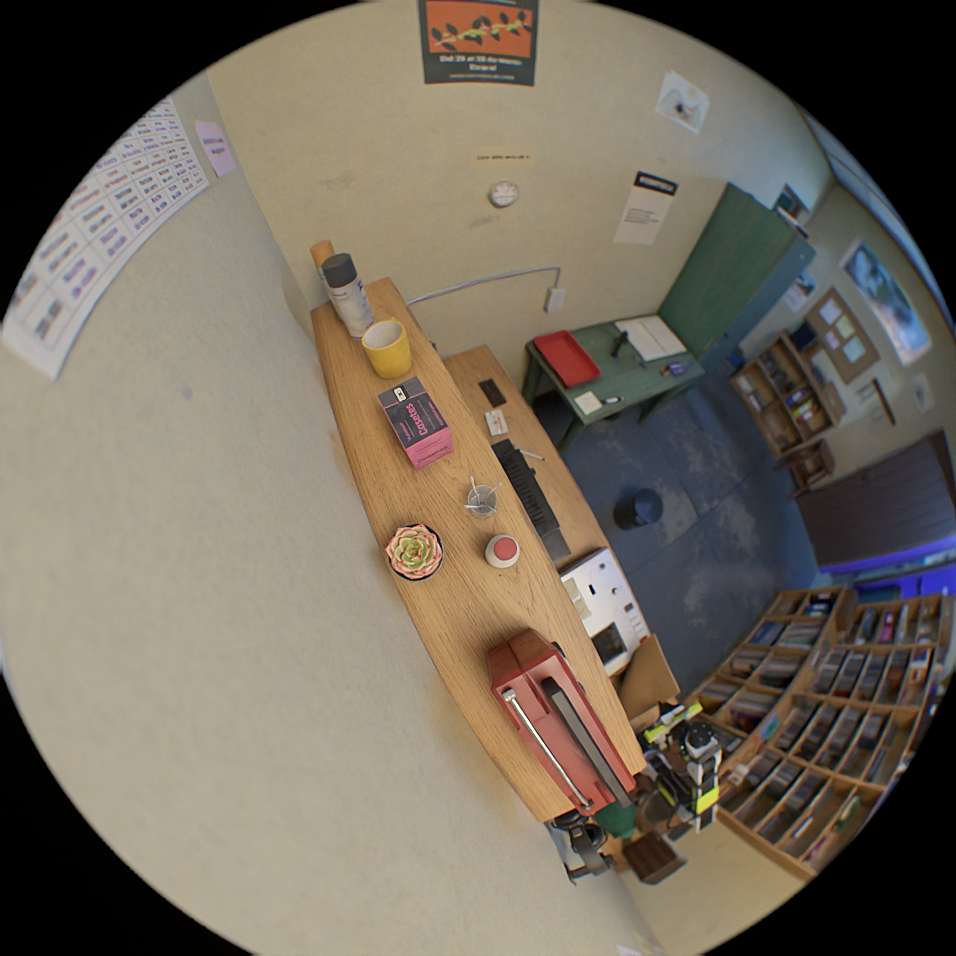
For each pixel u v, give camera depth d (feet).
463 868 0.332
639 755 1.150
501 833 0.634
